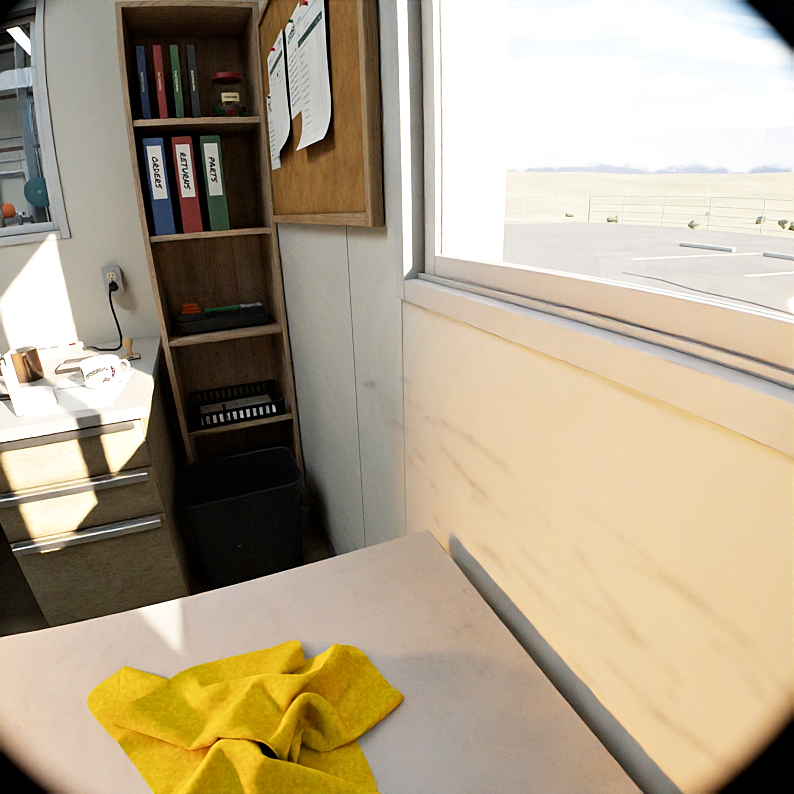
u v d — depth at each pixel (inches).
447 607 20.58
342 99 28.59
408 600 21.06
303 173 40.72
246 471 64.02
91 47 53.68
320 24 29.06
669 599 12.64
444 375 23.63
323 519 65.35
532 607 19.51
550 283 16.59
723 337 10.96
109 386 48.31
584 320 14.91
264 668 17.63
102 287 64.49
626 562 14.10
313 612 20.55
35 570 45.35
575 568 16.50
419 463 28.72
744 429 9.67
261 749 14.61
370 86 24.28
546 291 16.86
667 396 11.51
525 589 19.83
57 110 54.84
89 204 60.32
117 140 58.99
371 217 26.80
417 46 21.52
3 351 61.83
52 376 52.60
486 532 22.29
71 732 14.67
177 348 70.67
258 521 56.25
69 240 60.81
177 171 53.81
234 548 56.44
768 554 9.72
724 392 10.02
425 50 21.26
